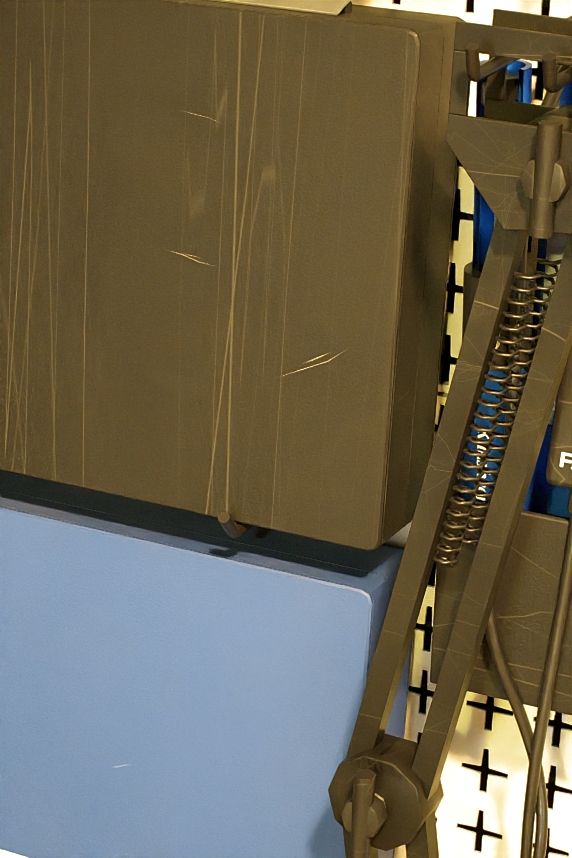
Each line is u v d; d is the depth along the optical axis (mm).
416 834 695
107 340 733
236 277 706
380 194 677
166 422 731
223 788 771
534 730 707
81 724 790
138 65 701
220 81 690
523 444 642
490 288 633
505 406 685
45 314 740
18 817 814
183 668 765
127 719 781
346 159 679
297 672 745
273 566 742
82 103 713
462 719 782
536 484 715
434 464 658
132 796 789
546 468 676
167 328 721
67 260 731
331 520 714
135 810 790
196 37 689
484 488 697
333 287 692
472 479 644
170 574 757
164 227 712
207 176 701
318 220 688
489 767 783
